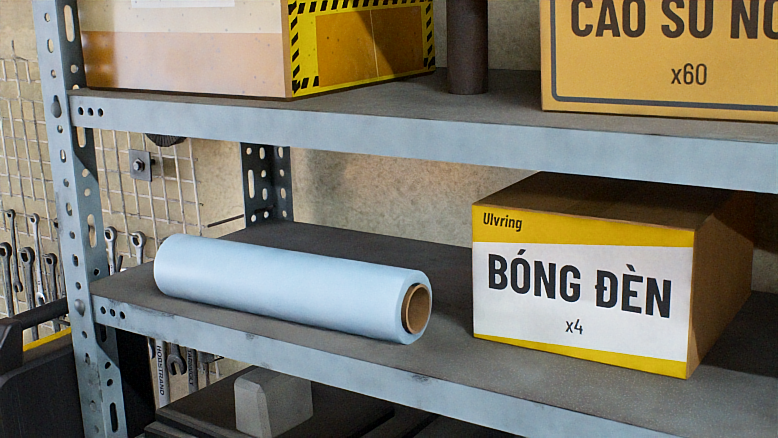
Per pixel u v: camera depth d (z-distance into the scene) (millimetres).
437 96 724
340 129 662
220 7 733
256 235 1044
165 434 945
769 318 752
